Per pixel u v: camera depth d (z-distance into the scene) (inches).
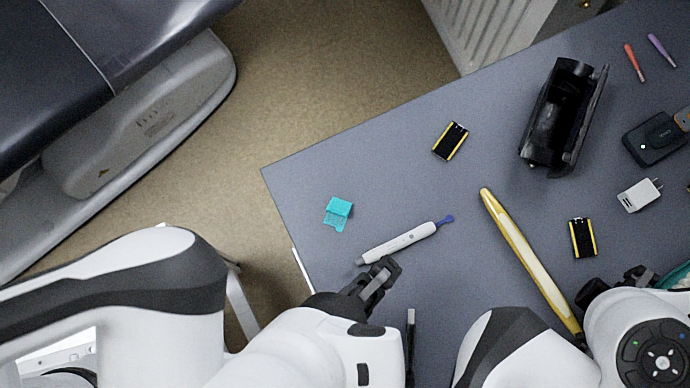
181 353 18.55
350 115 67.53
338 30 69.32
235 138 67.36
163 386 18.61
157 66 58.55
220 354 20.07
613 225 35.24
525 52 37.20
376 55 68.70
